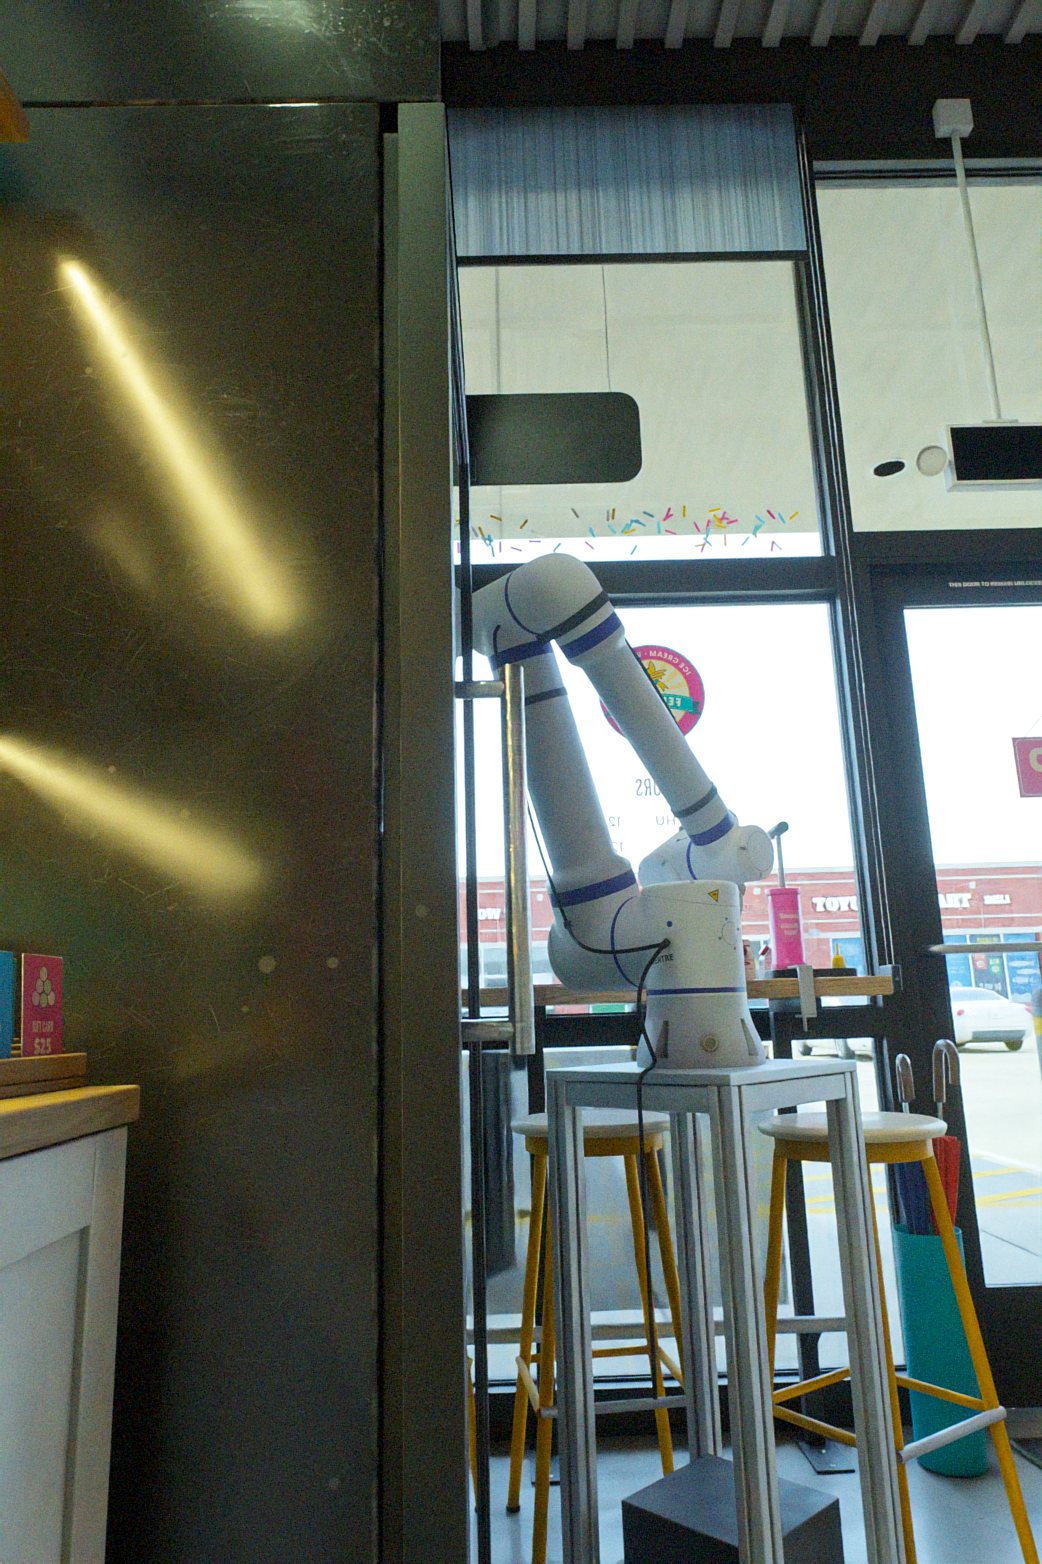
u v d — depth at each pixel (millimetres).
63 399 924
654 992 1587
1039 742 2716
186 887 827
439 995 811
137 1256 766
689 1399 1683
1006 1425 2295
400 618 881
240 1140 785
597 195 2929
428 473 912
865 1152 1689
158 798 844
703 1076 1386
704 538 2840
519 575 1667
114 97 998
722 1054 1505
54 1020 728
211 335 940
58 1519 625
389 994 822
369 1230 772
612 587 2752
